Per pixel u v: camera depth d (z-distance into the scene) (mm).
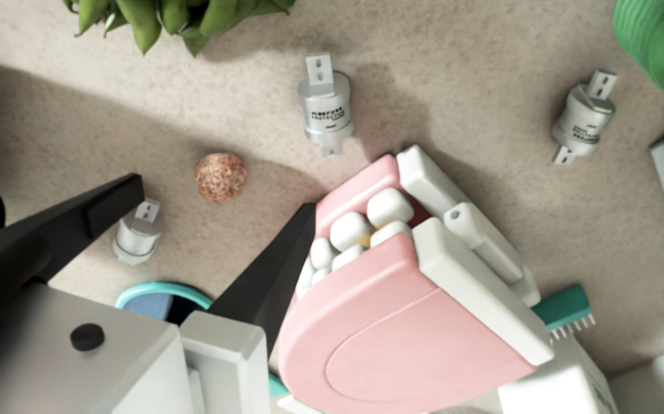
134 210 355
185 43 280
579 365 454
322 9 278
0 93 301
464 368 342
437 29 287
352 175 354
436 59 299
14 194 355
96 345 90
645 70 263
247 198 365
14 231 155
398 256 276
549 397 454
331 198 354
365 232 332
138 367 87
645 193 374
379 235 303
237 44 290
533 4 278
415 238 287
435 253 271
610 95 317
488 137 337
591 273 433
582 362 467
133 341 92
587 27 286
